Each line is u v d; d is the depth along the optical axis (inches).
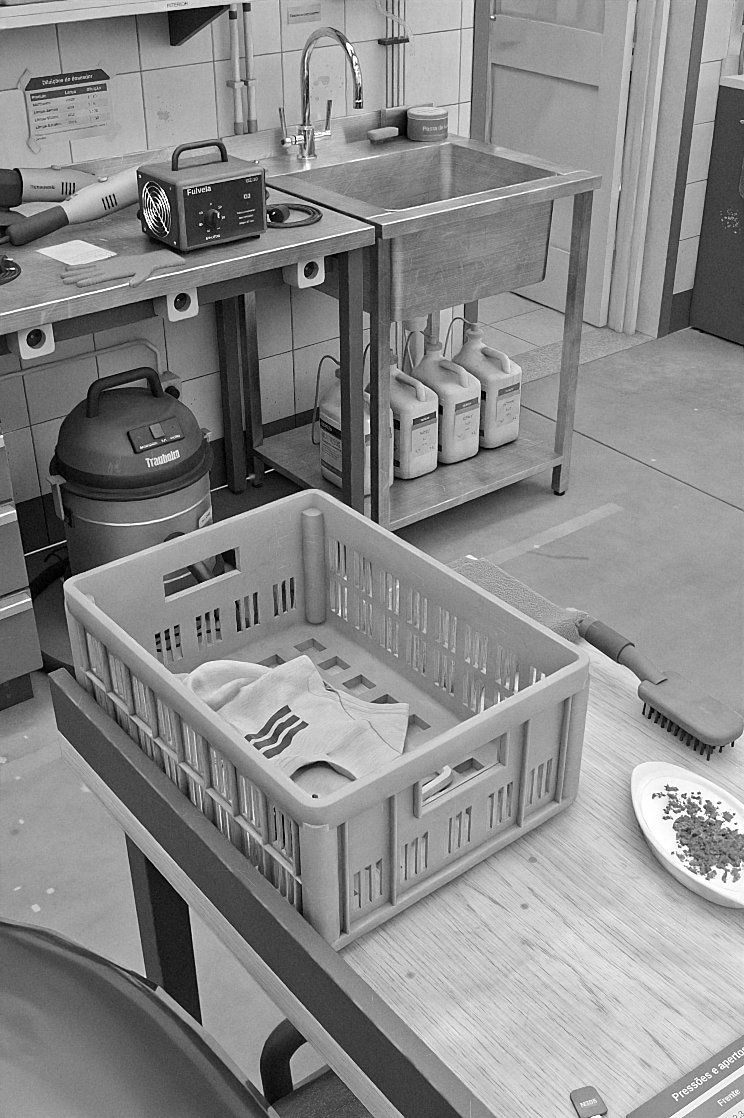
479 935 40.09
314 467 134.18
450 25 134.30
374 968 38.97
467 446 134.72
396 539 48.27
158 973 54.32
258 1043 78.19
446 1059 36.12
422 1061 32.88
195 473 109.09
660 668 111.78
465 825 44.40
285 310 136.60
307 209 109.61
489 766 40.68
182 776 42.64
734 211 169.87
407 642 49.85
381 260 109.15
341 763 46.27
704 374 168.43
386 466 120.15
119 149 116.75
